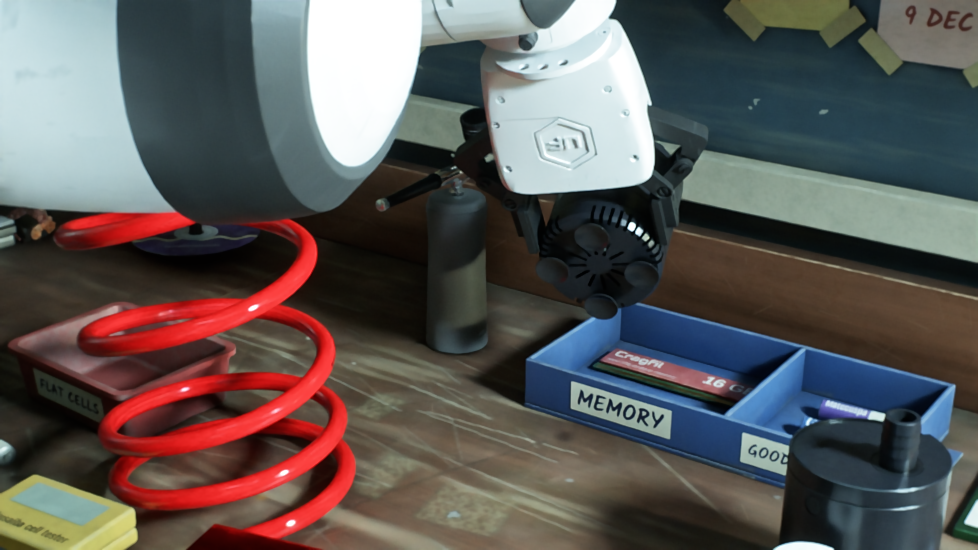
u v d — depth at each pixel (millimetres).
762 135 1096
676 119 900
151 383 977
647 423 987
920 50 1002
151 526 892
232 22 304
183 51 306
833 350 1094
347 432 1008
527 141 896
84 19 311
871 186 1041
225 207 338
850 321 1078
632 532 890
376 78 335
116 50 310
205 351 1050
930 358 1050
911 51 1006
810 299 1091
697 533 890
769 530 894
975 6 971
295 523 874
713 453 964
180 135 317
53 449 981
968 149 1009
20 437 997
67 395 1008
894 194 1027
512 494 932
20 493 876
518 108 879
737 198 1099
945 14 984
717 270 1130
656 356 1120
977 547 878
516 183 922
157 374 1084
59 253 1325
